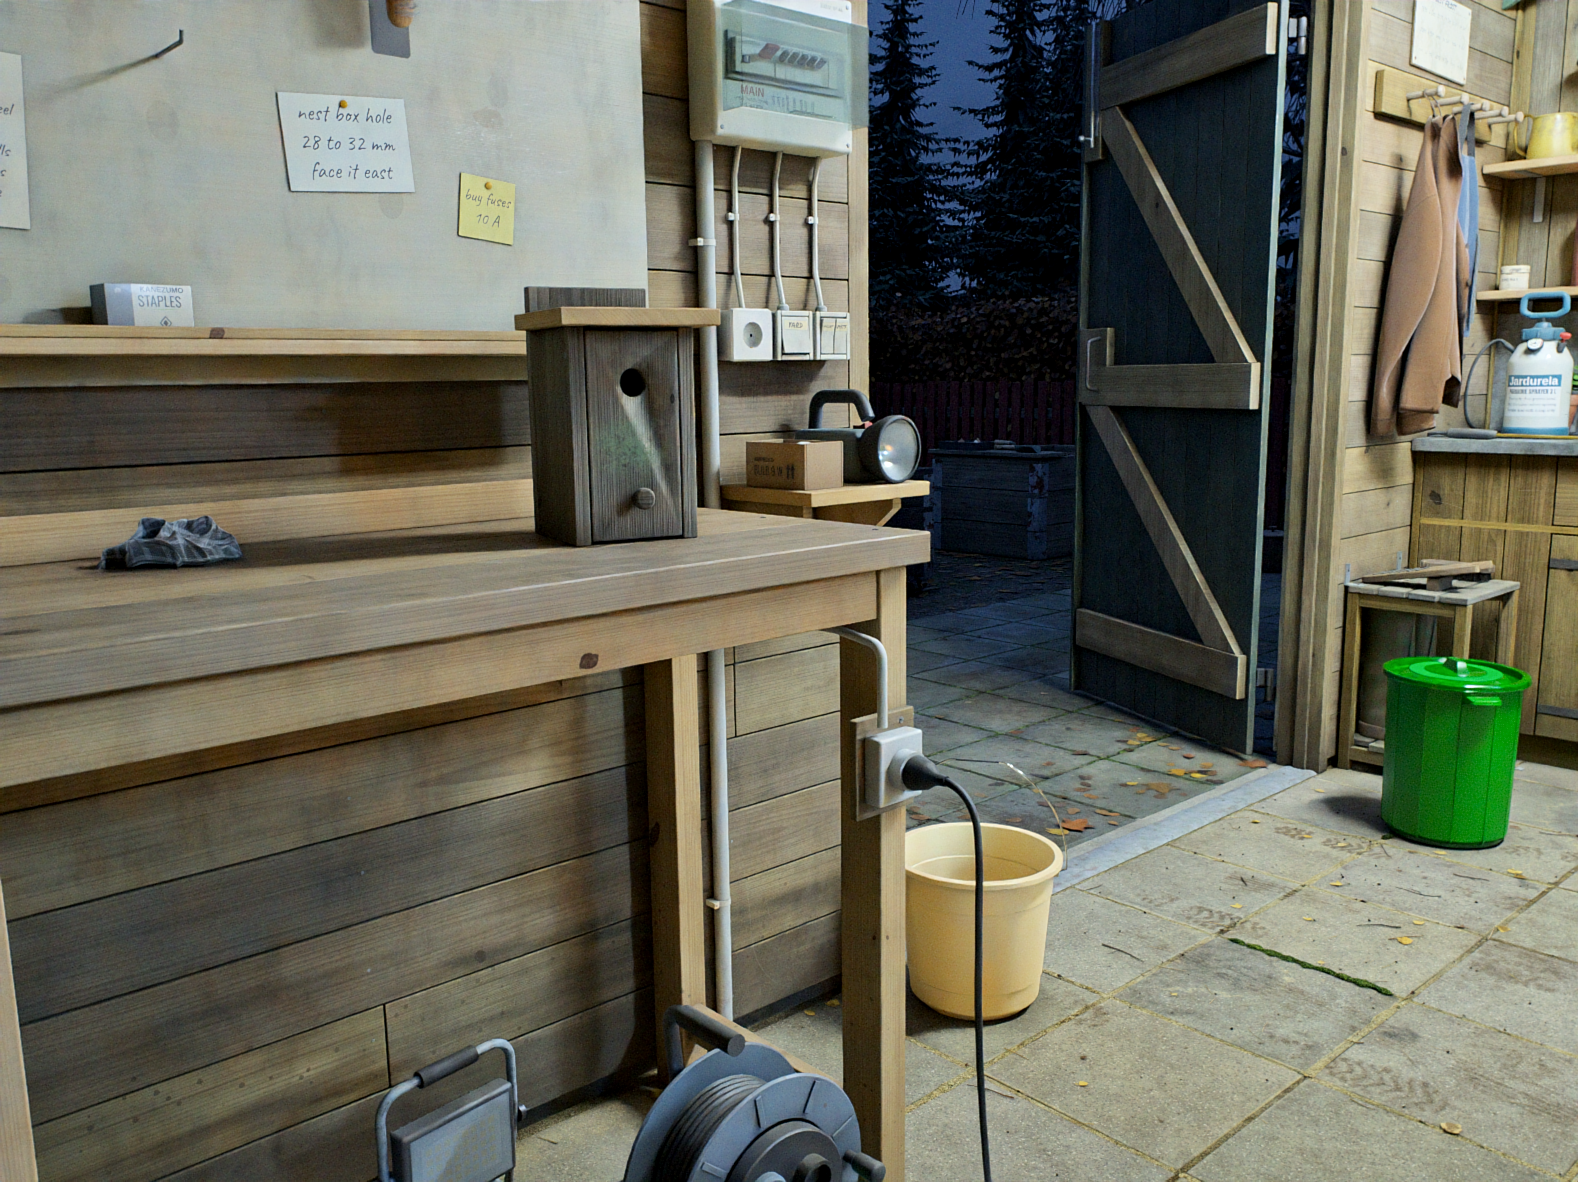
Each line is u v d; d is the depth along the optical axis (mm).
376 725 1621
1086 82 3962
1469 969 2306
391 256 1538
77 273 1319
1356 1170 1733
